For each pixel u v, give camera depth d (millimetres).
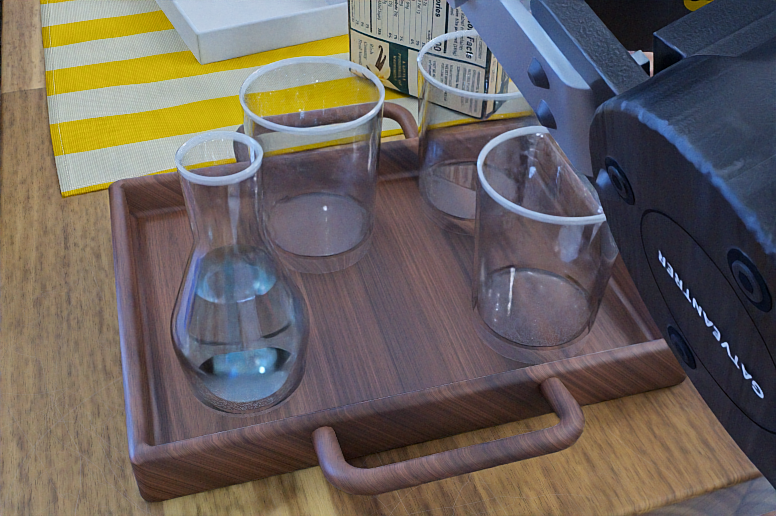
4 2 685
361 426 353
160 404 375
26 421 378
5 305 431
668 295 132
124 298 394
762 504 388
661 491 359
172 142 540
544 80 136
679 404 395
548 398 363
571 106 132
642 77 116
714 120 95
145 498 345
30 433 373
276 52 633
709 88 100
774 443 118
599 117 119
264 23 619
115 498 350
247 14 669
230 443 337
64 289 441
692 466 369
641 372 386
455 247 460
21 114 563
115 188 456
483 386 362
